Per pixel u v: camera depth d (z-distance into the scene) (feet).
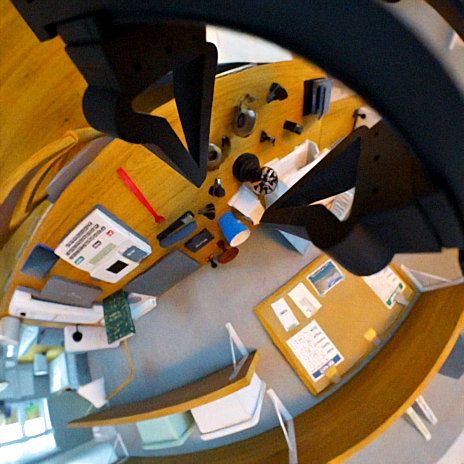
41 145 1.216
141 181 0.949
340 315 1.514
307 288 1.814
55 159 0.663
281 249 2.226
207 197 1.432
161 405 0.984
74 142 0.419
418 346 0.691
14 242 1.547
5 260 1.478
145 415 0.831
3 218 0.365
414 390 0.406
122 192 0.912
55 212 0.652
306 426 0.829
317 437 0.628
